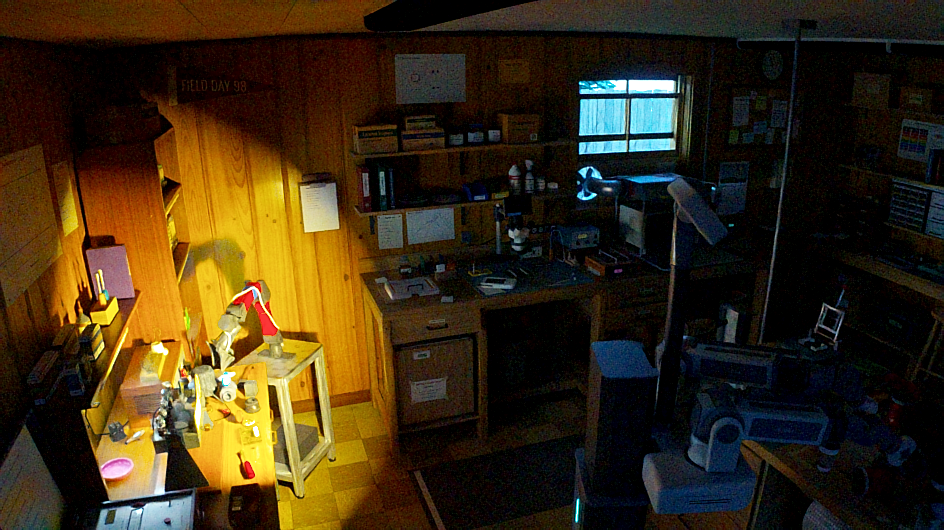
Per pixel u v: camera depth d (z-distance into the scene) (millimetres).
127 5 1410
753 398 1544
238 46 3168
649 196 3805
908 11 1602
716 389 1606
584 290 3508
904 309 4248
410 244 3852
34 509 1519
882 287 4697
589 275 3659
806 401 1537
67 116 2404
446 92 3605
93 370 1924
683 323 1650
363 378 4059
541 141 3759
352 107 3468
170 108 3161
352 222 3691
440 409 3539
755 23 2594
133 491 2010
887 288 4651
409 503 3134
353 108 3471
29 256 1863
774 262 2614
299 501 3151
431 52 3500
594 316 3696
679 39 3927
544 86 3784
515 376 3927
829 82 4469
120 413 2495
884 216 4450
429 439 3681
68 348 1951
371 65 3422
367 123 3525
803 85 4398
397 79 3492
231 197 3420
